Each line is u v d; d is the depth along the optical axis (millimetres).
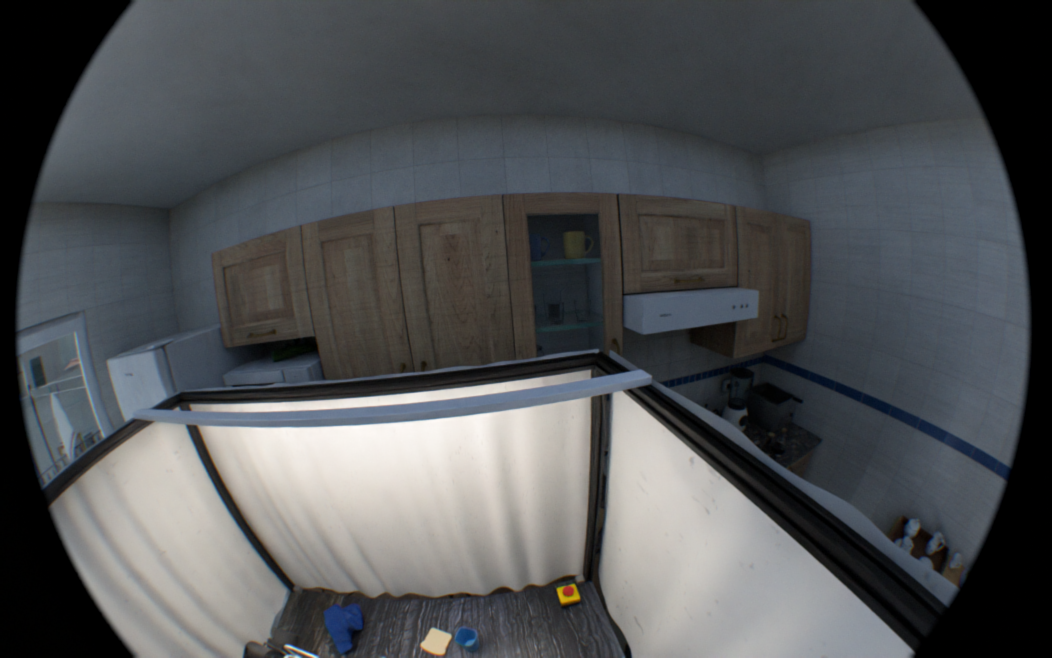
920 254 457
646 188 1274
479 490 724
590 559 806
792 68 473
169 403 411
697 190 1315
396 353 920
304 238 791
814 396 1191
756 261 1075
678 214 972
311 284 826
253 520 606
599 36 591
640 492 535
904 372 591
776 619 157
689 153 1267
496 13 492
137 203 544
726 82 707
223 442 556
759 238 1055
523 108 1069
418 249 866
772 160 1258
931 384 417
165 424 396
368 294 869
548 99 998
